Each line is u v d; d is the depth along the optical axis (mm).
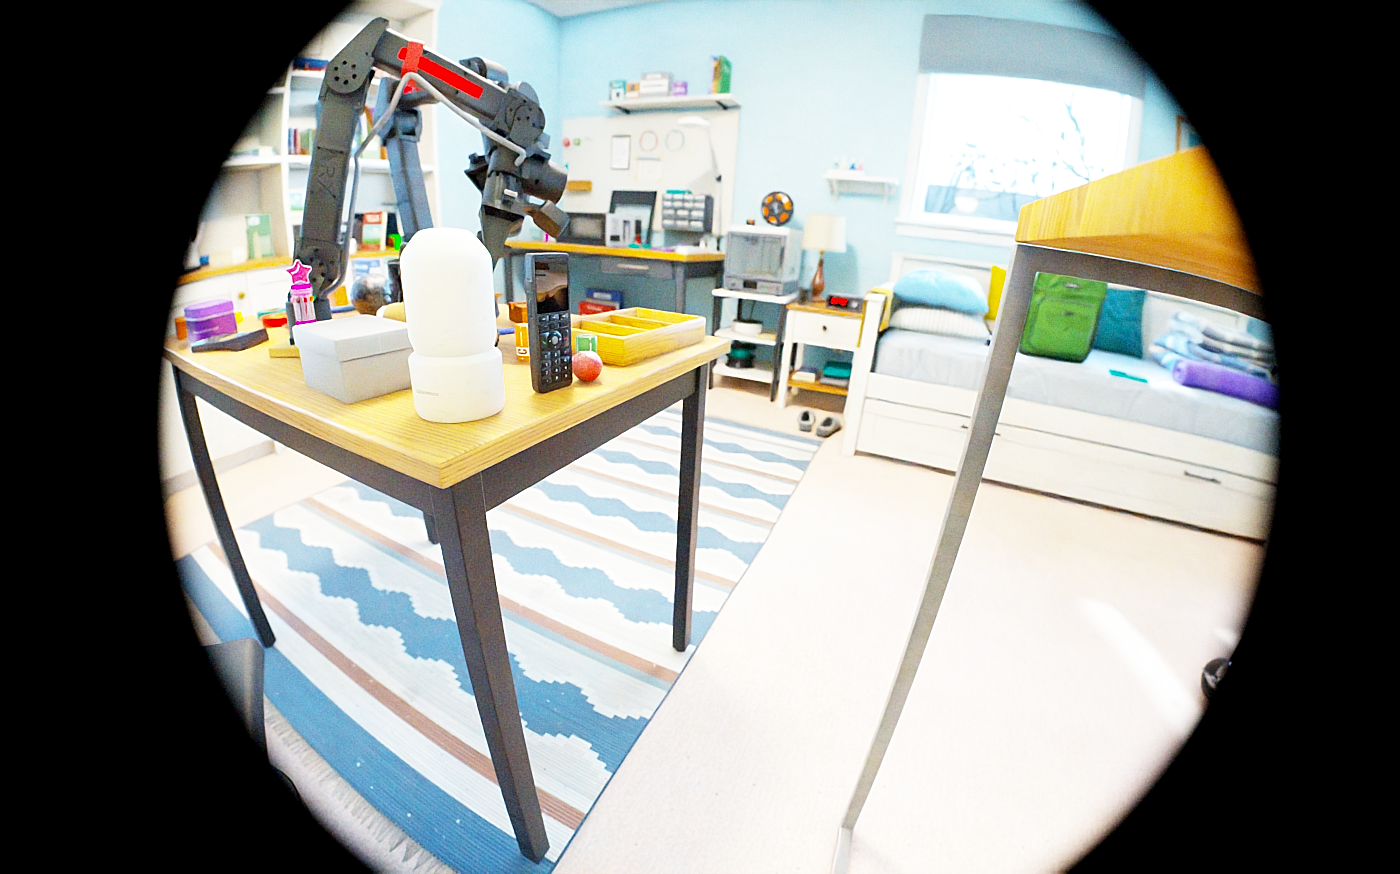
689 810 804
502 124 672
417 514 1576
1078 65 2150
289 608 1112
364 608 1159
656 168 3274
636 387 626
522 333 644
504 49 2863
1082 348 1908
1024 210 413
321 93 531
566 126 3434
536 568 1383
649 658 1119
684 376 841
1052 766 885
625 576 1384
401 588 1245
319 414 441
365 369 477
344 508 1558
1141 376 1815
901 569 1510
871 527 1728
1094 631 1264
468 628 492
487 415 463
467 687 990
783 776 876
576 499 1754
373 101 2202
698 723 974
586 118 3354
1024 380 1932
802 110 2825
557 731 921
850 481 2055
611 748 900
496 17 2728
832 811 814
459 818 735
